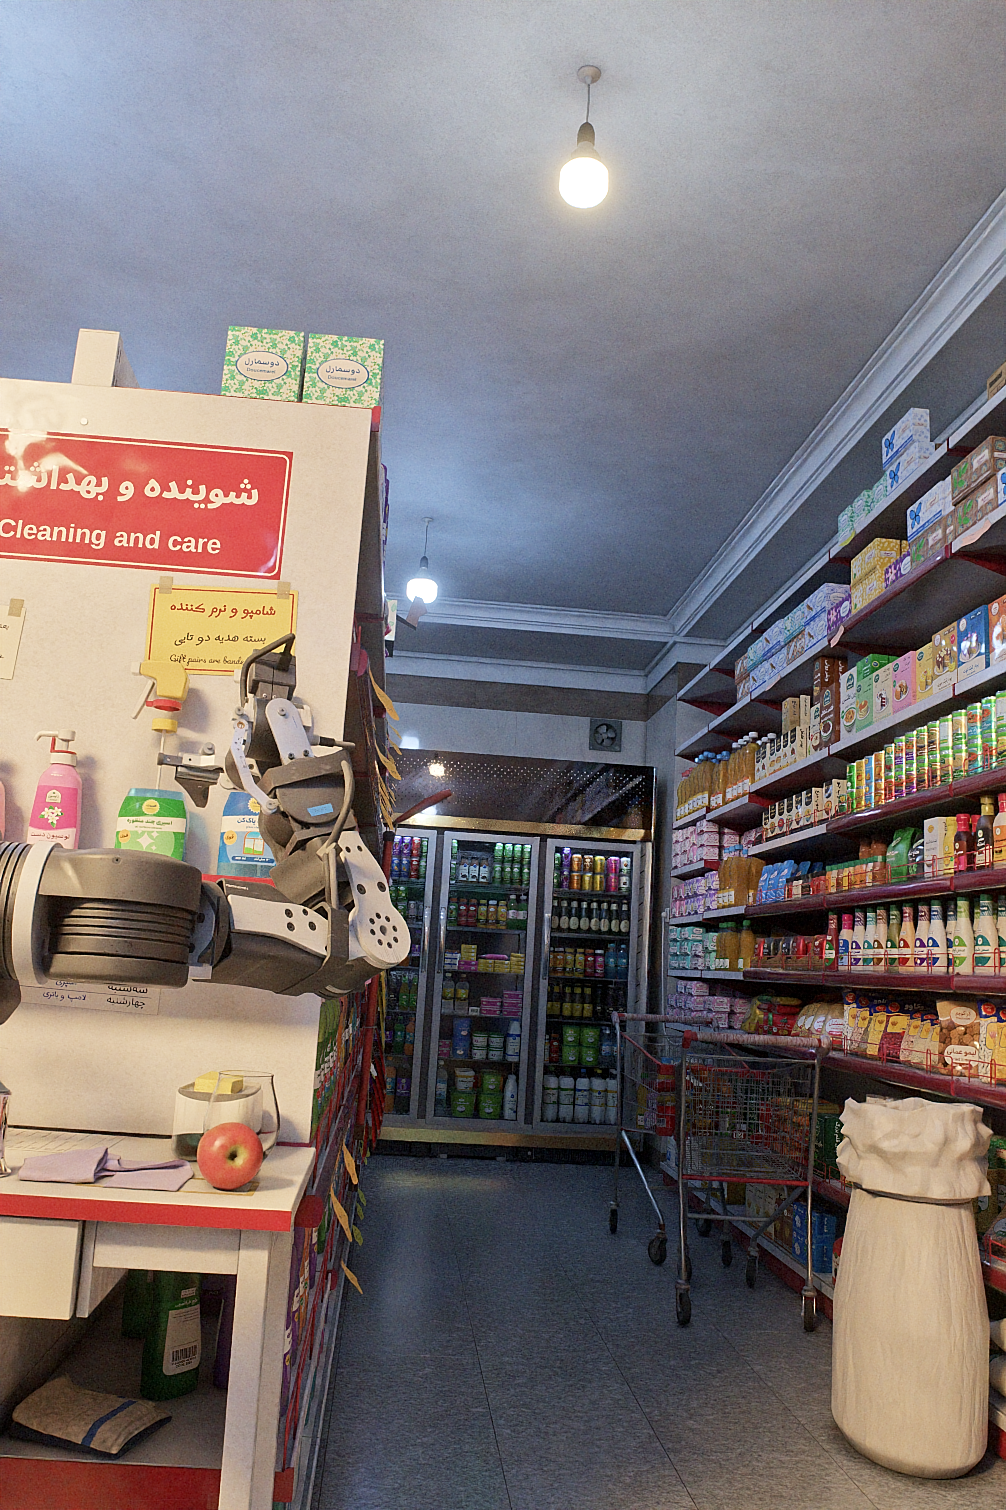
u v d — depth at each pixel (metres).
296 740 1.016
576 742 8.080
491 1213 5.374
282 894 0.918
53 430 1.672
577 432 4.916
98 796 1.583
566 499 5.630
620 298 3.904
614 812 7.236
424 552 5.962
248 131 3.187
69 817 1.514
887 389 4.212
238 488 1.680
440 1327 3.622
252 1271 1.144
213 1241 1.151
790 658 4.937
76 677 1.610
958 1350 2.649
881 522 4.087
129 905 0.789
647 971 7.068
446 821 7.131
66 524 1.648
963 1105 3.008
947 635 3.453
